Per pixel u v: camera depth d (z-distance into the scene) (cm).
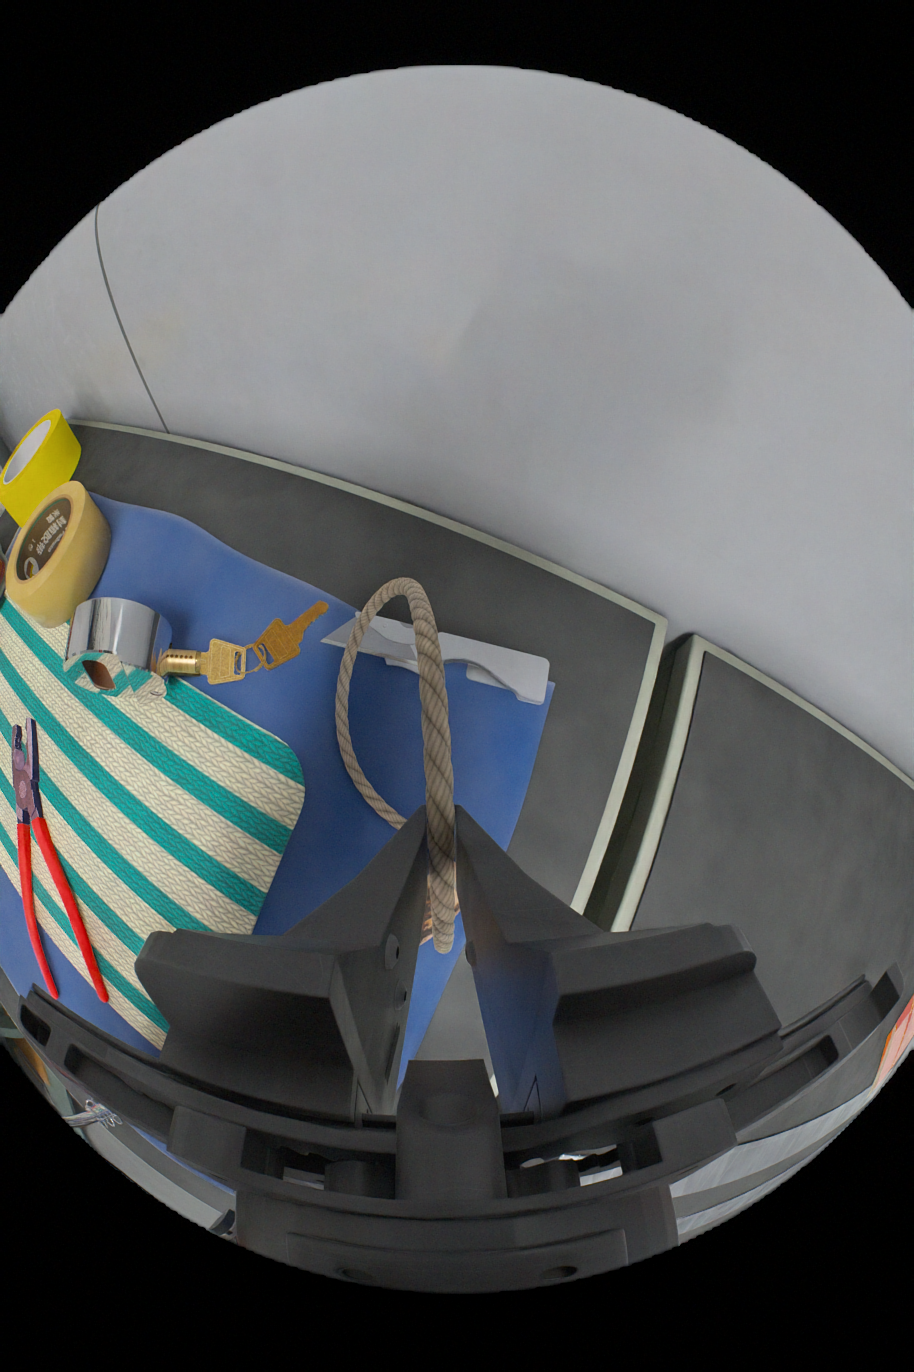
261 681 26.2
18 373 26.8
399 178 10.7
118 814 22.6
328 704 26.0
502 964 6.8
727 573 23.5
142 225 11.4
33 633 25.8
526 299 15.1
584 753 25.9
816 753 26.5
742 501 18.9
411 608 15.4
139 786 23.2
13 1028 26.8
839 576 18.4
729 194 6.2
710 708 27.1
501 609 28.4
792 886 23.5
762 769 26.0
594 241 11.4
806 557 19.0
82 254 11.2
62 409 34.5
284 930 22.0
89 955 18.5
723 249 8.9
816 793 25.6
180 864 22.1
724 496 19.3
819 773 26.1
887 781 26.0
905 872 23.3
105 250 12.3
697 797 25.4
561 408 19.8
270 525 29.6
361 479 31.3
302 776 24.3
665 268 11.1
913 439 9.0
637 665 27.7
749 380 13.3
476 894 8.7
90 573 26.2
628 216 9.7
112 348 23.6
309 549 29.1
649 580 27.7
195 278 17.0
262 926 21.9
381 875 8.6
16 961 17.2
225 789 23.7
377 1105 5.7
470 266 14.4
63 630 26.0
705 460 18.2
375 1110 5.4
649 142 5.6
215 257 15.5
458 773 25.2
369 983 5.8
